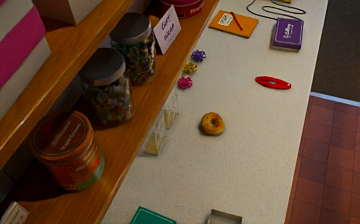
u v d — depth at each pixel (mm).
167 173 1153
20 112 398
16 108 402
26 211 653
